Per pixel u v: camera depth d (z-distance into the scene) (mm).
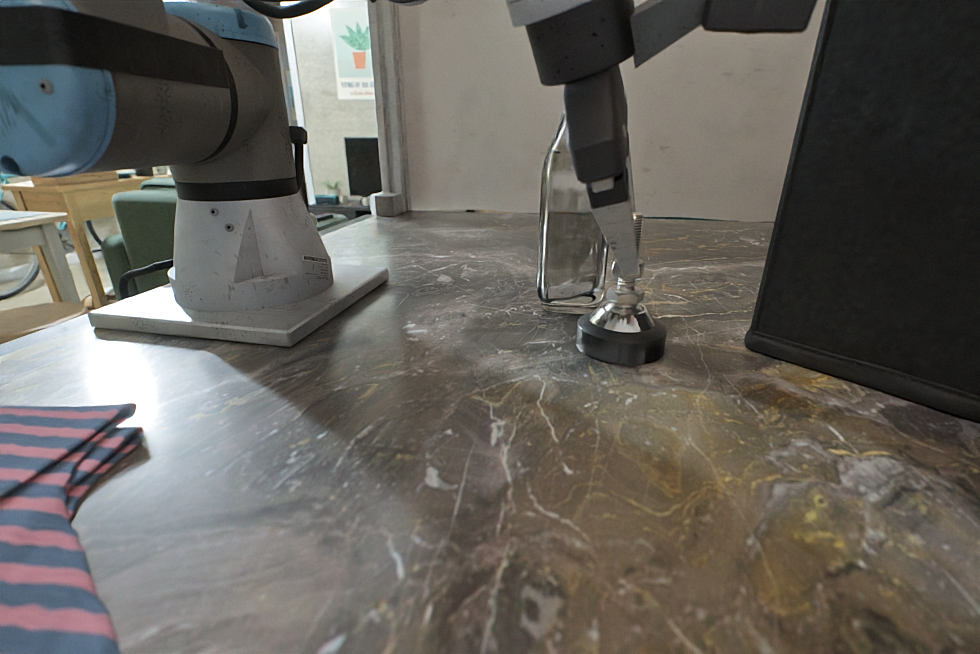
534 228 745
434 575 163
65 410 244
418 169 901
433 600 154
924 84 232
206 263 354
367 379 291
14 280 3475
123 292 463
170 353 325
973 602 153
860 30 246
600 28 215
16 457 208
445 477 209
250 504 194
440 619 148
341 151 3742
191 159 309
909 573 164
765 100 736
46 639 138
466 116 862
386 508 192
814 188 278
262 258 372
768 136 754
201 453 224
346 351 328
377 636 143
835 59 256
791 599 154
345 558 169
